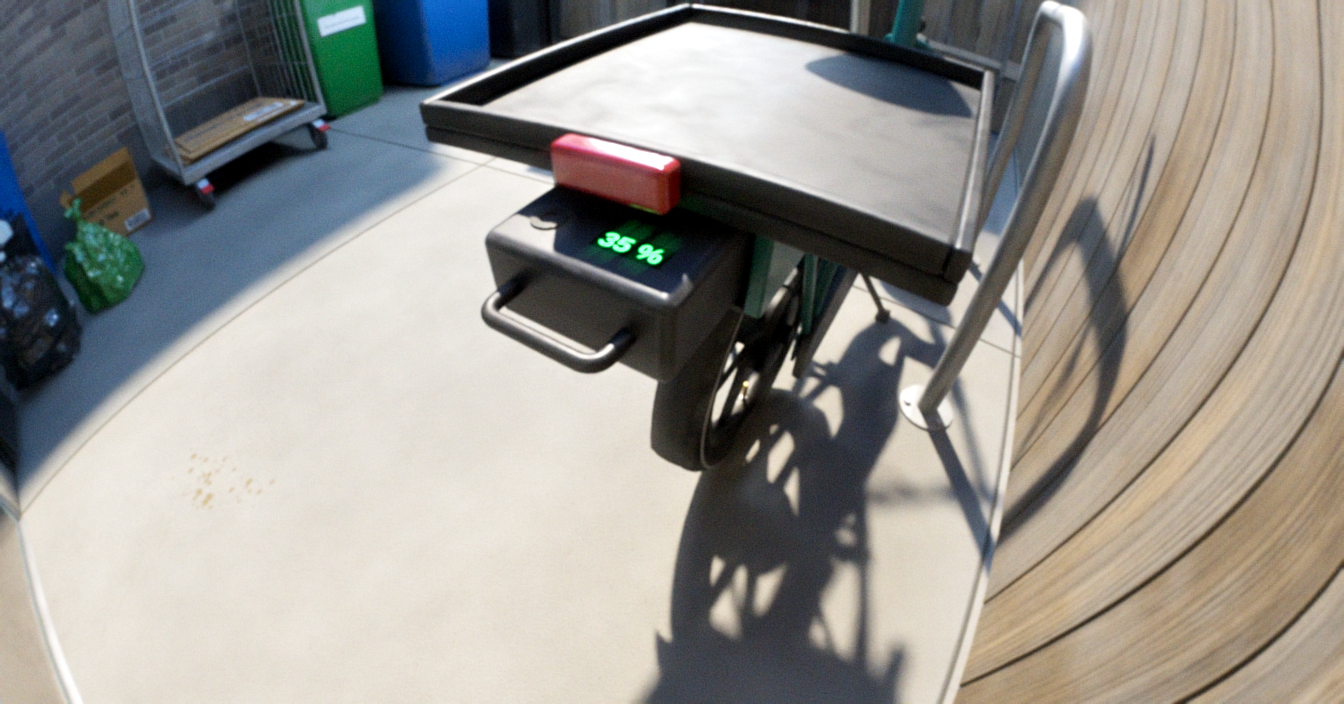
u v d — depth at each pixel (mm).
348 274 1354
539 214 340
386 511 853
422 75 2560
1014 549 660
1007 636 539
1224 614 182
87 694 503
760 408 991
